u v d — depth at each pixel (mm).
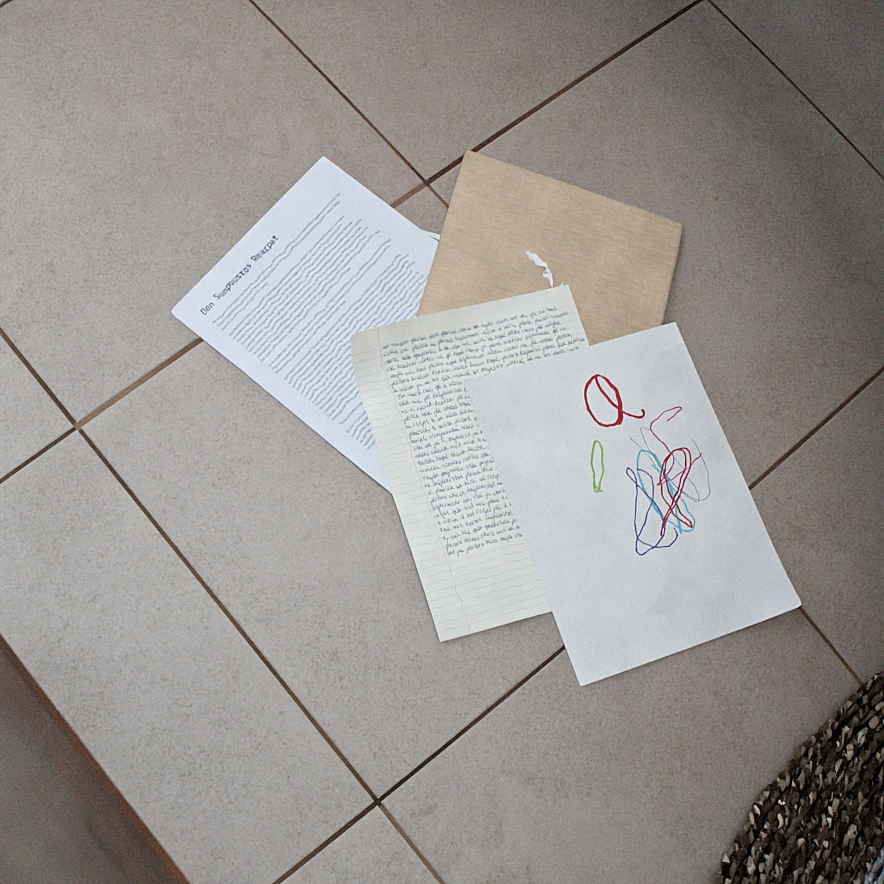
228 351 1046
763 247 1086
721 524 1018
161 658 983
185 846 948
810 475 1033
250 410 1035
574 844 953
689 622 997
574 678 985
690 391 1046
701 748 973
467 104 1115
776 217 1094
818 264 1084
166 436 1028
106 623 989
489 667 986
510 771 966
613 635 993
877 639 998
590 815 959
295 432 1031
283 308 1057
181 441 1027
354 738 970
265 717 973
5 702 353
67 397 1035
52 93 1107
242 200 1083
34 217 1075
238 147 1097
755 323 1067
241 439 1029
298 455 1026
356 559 1006
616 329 1056
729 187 1101
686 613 999
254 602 995
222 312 1055
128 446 1025
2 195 1080
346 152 1098
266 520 1012
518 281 1064
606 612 997
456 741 971
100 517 1010
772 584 1005
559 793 963
